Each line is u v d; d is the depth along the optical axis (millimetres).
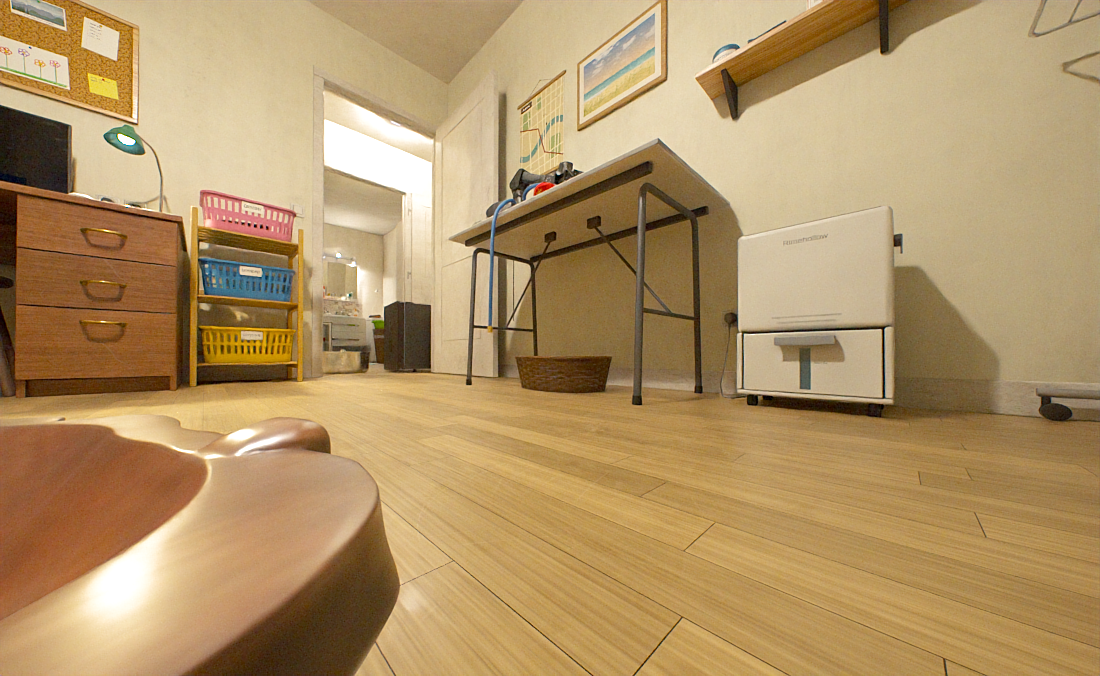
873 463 502
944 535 302
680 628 199
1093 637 193
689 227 1521
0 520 151
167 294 1462
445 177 2787
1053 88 869
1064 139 858
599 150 1871
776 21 1293
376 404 1084
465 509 351
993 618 207
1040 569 254
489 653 182
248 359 1850
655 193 1161
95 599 53
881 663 177
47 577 116
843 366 900
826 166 1186
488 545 285
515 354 2367
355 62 2533
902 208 1056
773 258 1013
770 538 297
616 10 1799
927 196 1020
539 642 189
